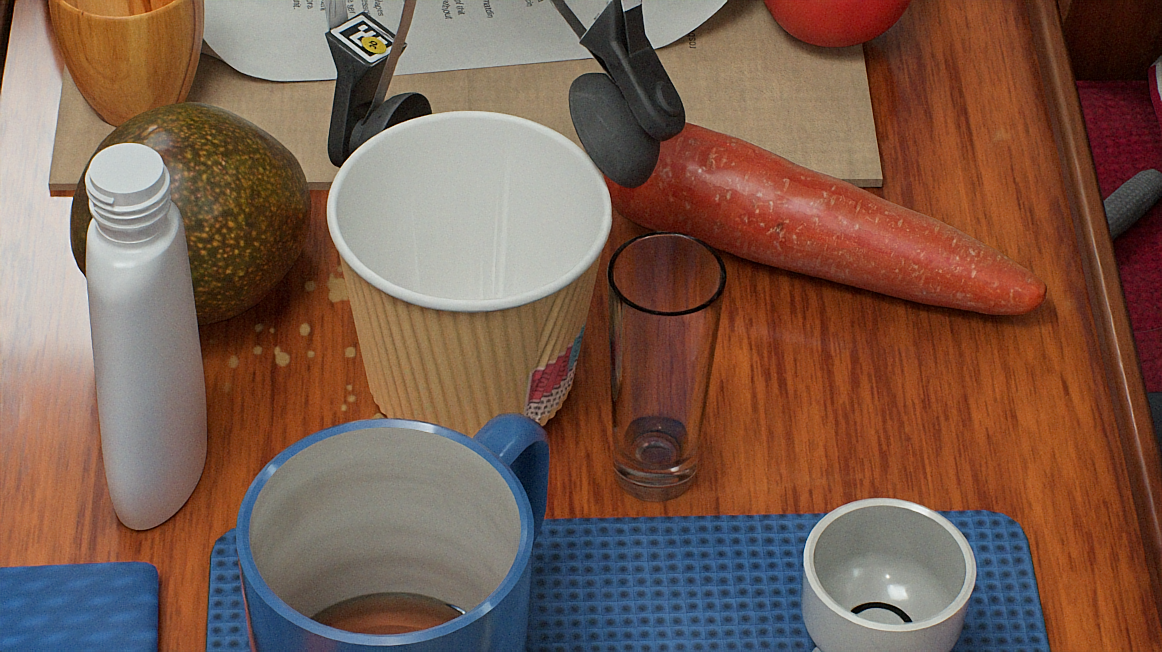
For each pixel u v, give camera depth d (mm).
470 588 870
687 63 1090
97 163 852
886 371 989
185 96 1058
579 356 990
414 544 867
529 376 932
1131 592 925
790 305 1010
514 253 981
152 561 922
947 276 990
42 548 925
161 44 1021
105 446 904
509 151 956
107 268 858
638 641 902
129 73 1026
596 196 933
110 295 859
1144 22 1548
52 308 999
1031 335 1003
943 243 992
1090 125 1527
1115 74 1573
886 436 968
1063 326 1006
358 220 945
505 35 1098
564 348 935
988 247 997
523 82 1081
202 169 940
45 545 926
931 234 993
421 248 977
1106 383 988
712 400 977
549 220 964
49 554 923
